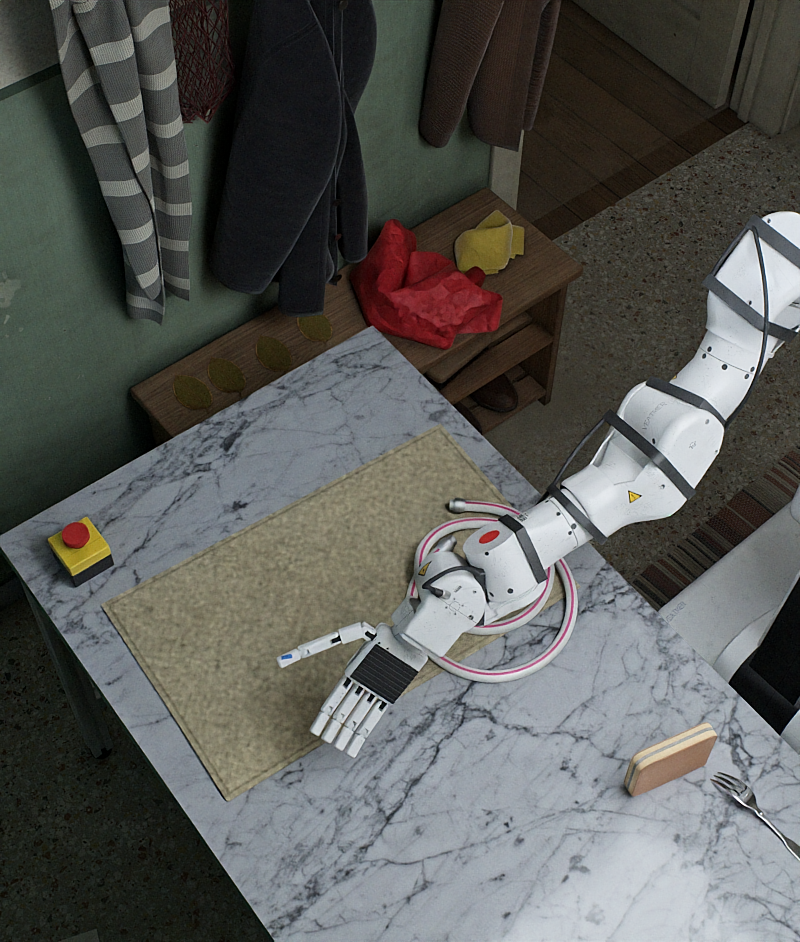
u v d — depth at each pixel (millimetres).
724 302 1774
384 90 2667
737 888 1851
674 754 1856
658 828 1899
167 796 2713
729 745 1971
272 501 2215
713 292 1774
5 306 2397
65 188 2312
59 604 2105
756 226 1742
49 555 2156
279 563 2142
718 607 2517
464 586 1778
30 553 2158
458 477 2238
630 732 1982
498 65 2596
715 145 3813
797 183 3724
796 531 2613
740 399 1824
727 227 3627
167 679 2026
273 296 2862
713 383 1804
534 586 1819
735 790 1931
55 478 2793
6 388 2533
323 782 1938
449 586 1776
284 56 2193
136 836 2666
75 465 2807
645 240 3600
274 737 1973
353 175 2493
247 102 2293
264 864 1870
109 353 2651
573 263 2928
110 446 2839
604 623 2086
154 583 2121
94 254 2455
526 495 2222
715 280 1773
